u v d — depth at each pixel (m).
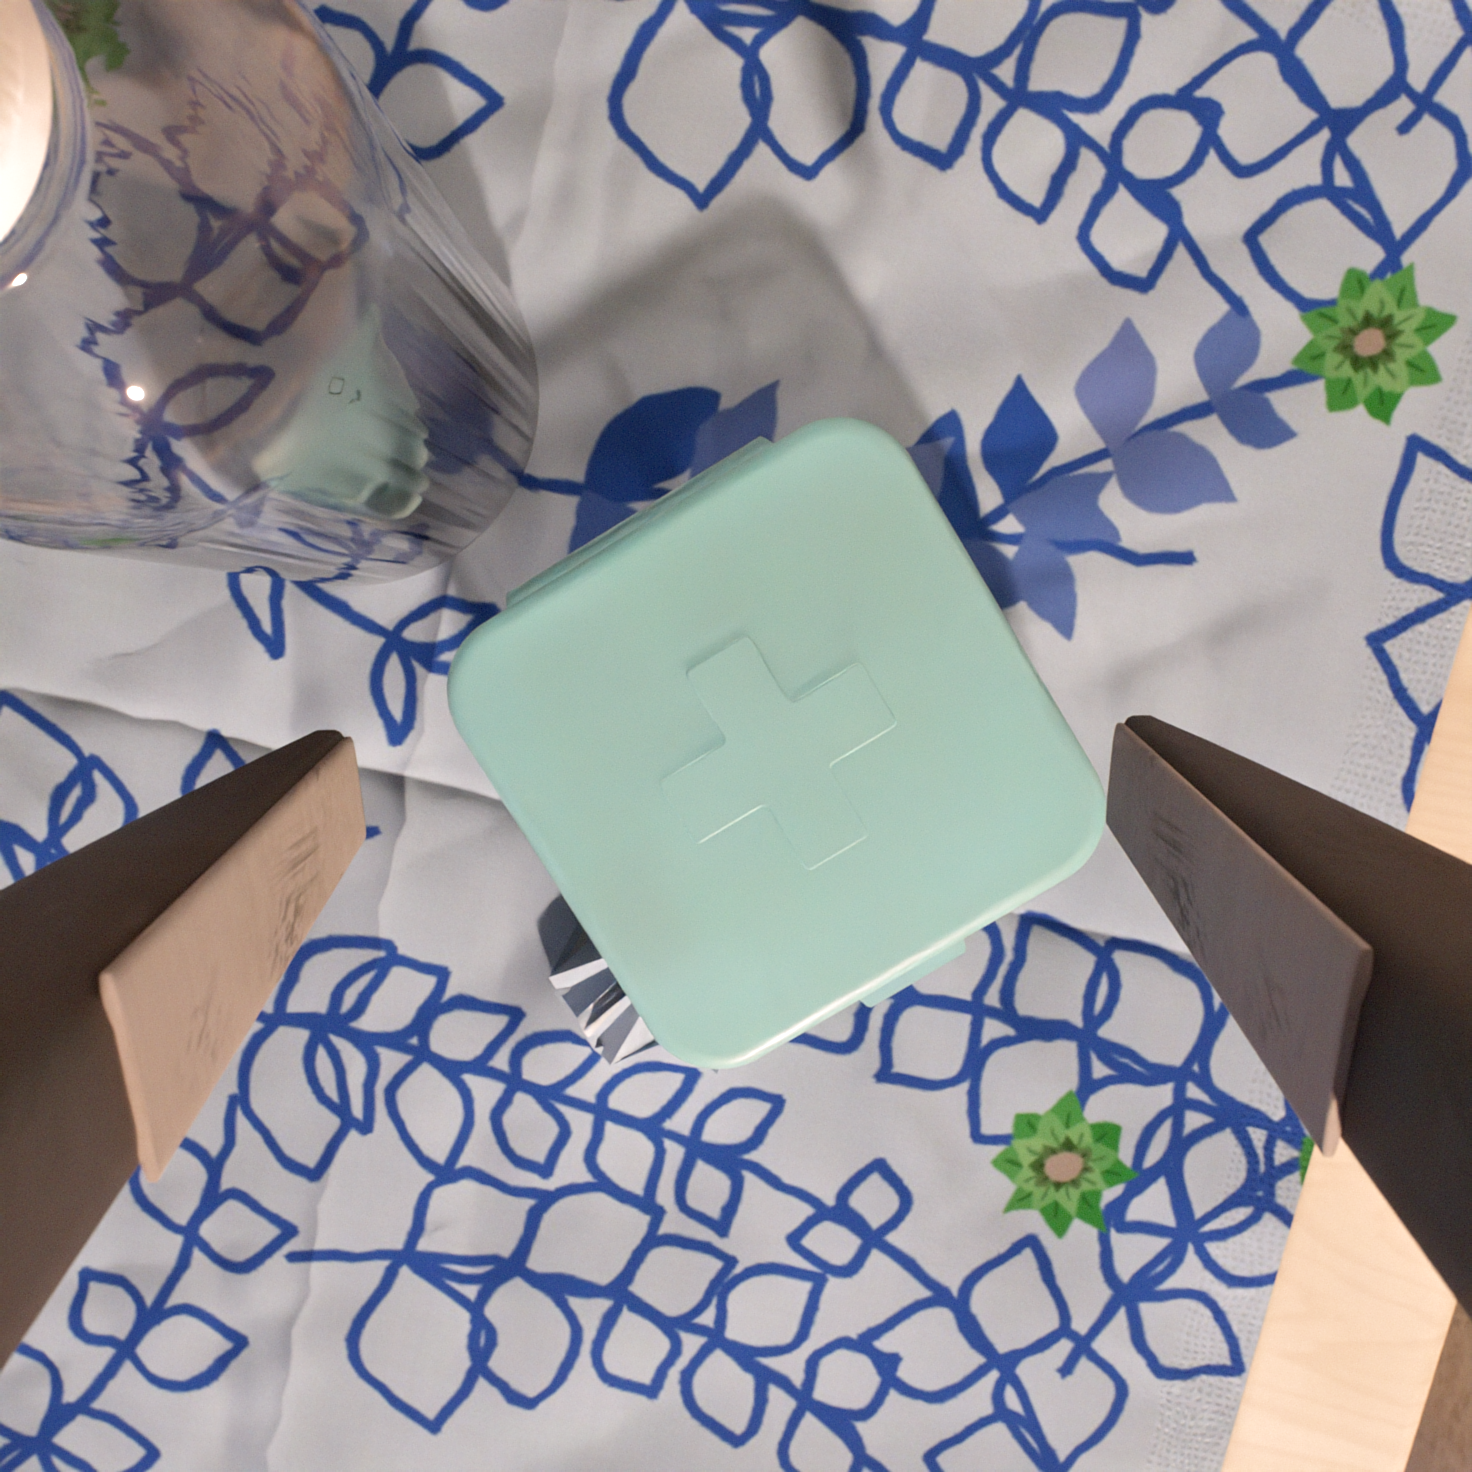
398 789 0.211
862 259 0.202
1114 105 0.199
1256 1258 0.219
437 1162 0.218
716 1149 0.217
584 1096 0.215
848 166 0.200
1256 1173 0.217
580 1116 0.216
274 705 0.210
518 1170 0.218
